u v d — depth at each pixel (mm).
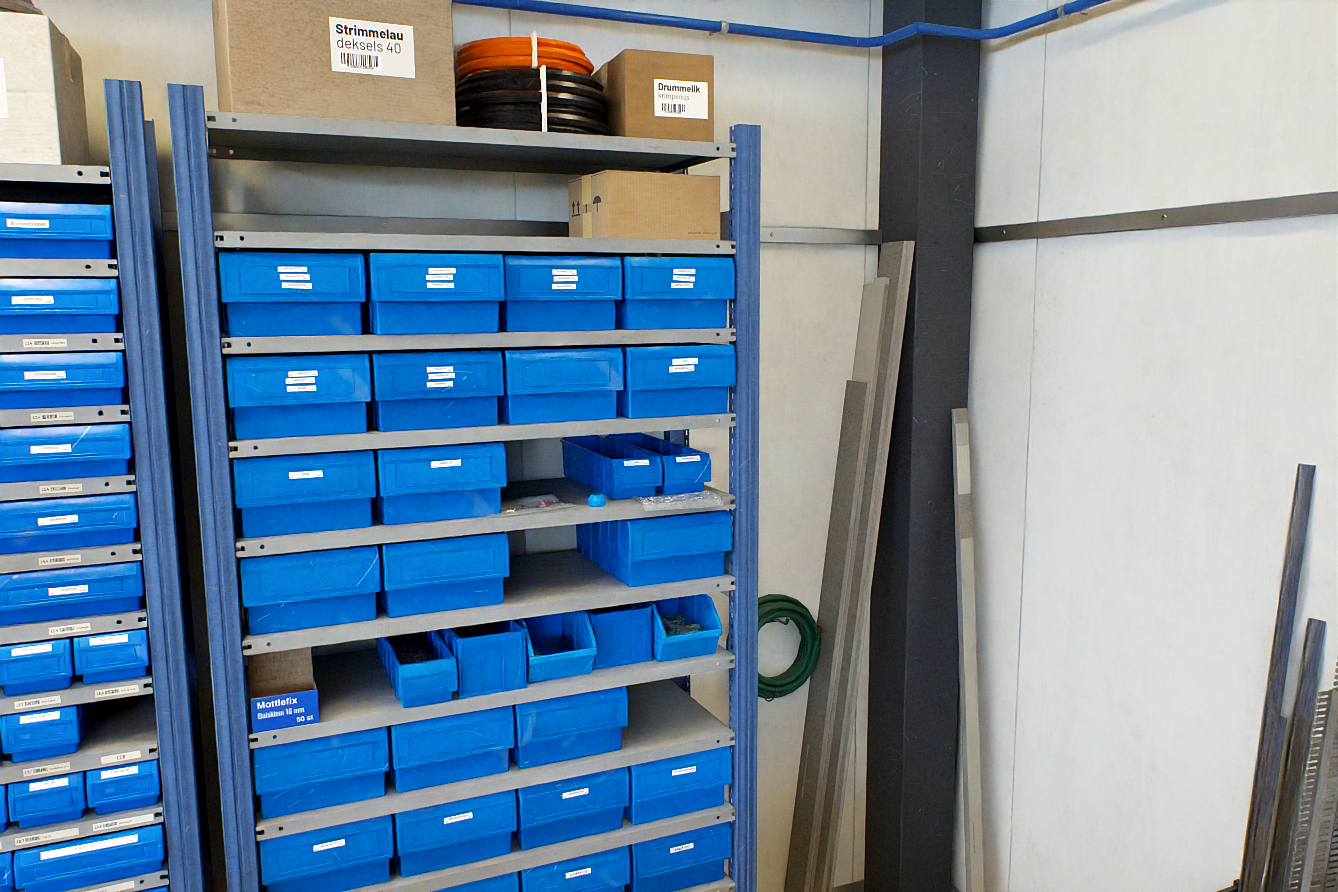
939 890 3004
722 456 2729
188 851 1871
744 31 2511
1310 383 1967
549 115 2010
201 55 2115
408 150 2190
